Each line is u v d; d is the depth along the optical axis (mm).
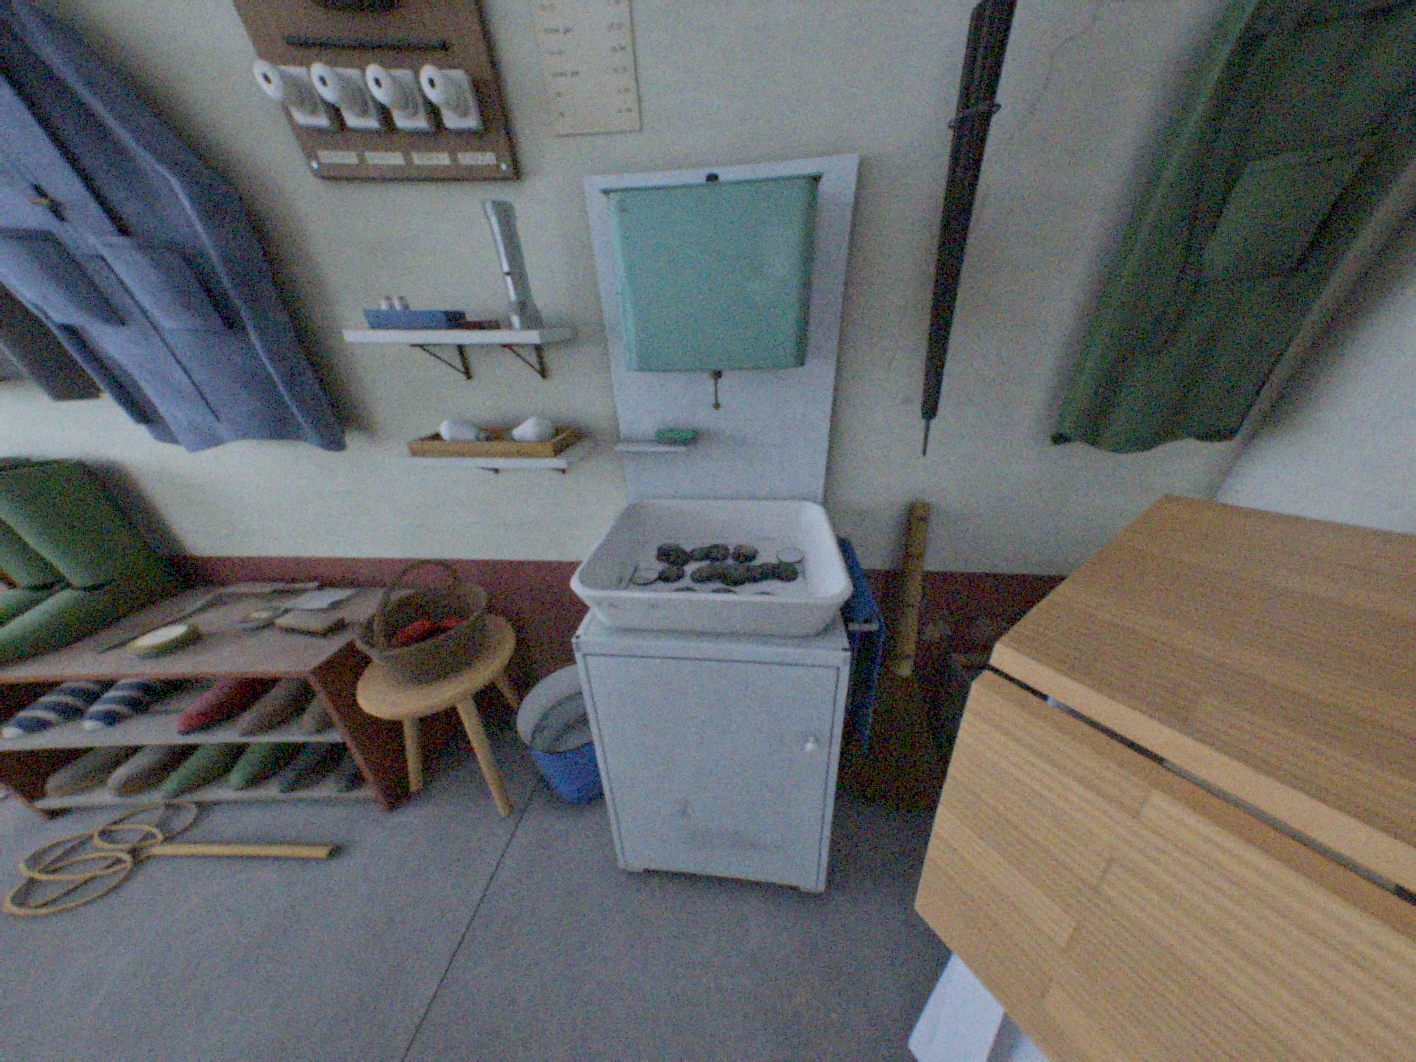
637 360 741
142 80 794
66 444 1120
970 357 829
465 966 913
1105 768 320
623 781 864
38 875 1145
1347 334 752
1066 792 346
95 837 1199
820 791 814
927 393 796
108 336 871
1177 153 639
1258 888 282
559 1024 840
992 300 787
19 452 1141
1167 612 415
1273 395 821
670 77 703
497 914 976
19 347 921
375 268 869
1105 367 737
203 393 899
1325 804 273
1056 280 768
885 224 752
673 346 724
